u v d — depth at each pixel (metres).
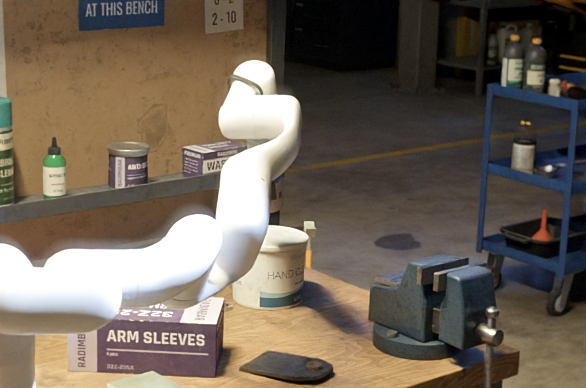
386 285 2.441
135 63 2.598
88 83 2.537
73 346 2.252
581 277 5.752
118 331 2.240
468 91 10.501
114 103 2.585
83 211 2.590
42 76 2.469
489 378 2.308
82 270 1.776
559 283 5.254
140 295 1.883
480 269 2.328
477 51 11.171
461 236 6.335
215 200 2.802
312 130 8.755
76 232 2.590
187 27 2.662
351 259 5.907
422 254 6.018
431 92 10.372
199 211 2.780
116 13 2.545
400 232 6.370
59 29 2.472
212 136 2.761
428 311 2.355
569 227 5.574
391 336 2.386
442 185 7.346
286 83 10.603
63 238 2.573
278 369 2.266
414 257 5.968
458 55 11.094
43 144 2.500
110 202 2.496
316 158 7.921
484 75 11.350
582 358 4.790
